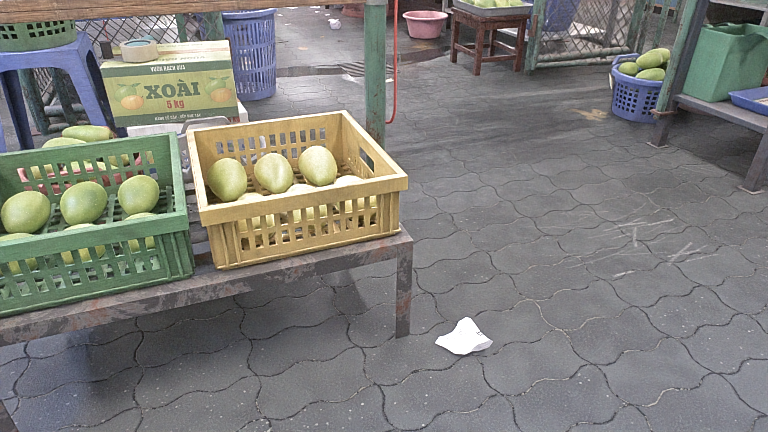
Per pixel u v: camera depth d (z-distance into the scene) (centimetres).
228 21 233.3
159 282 91.6
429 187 178.8
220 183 109.5
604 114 241.8
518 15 284.0
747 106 181.9
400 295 110.2
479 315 123.2
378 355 112.1
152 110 171.3
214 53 176.6
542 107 249.8
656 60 223.1
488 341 115.6
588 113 242.8
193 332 118.0
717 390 104.4
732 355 112.5
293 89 272.7
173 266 90.4
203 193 91.3
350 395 103.0
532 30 278.0
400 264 105.8
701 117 238.8
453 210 165.4
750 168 174.8
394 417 98.6
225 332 118.0
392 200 99.8
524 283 133.6
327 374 107.6
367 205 99.0
